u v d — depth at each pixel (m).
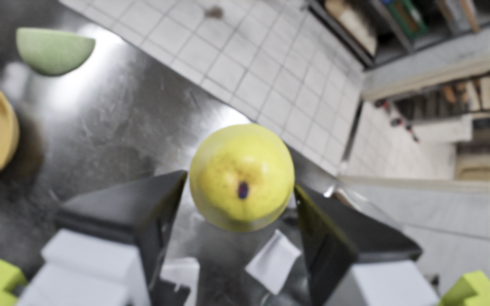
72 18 0.273
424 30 1.322
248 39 1.427
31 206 0.238
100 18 1.029
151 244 0.055
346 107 1.798
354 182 1.489
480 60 0.916
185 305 0.305
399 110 1.917
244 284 0.366
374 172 1.927
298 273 0.419
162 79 0.333
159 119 0.328
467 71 1.033
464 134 1.716
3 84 0.226
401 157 2.192
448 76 1.164
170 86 0.338
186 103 0.347
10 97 0.231
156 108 0.327
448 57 1.159
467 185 0.789
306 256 0.076
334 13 1.562
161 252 0.068
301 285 0.421
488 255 0.572
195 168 0.104
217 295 0.344
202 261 0.339
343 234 0.056
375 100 2.019
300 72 1.598
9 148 0.191
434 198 0.928
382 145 2.016
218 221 0.100
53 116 0.260
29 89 0.245
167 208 0.070
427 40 1.390
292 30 1.605
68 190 0.264
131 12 1.106
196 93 0.355
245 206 0.073
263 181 0.073
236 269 0.362
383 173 1.998
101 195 0.059
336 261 0.055
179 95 0.343
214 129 0.364
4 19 0.221
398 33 1.385
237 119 0.383
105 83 0.295
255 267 0.368
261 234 0.388
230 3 1.388
